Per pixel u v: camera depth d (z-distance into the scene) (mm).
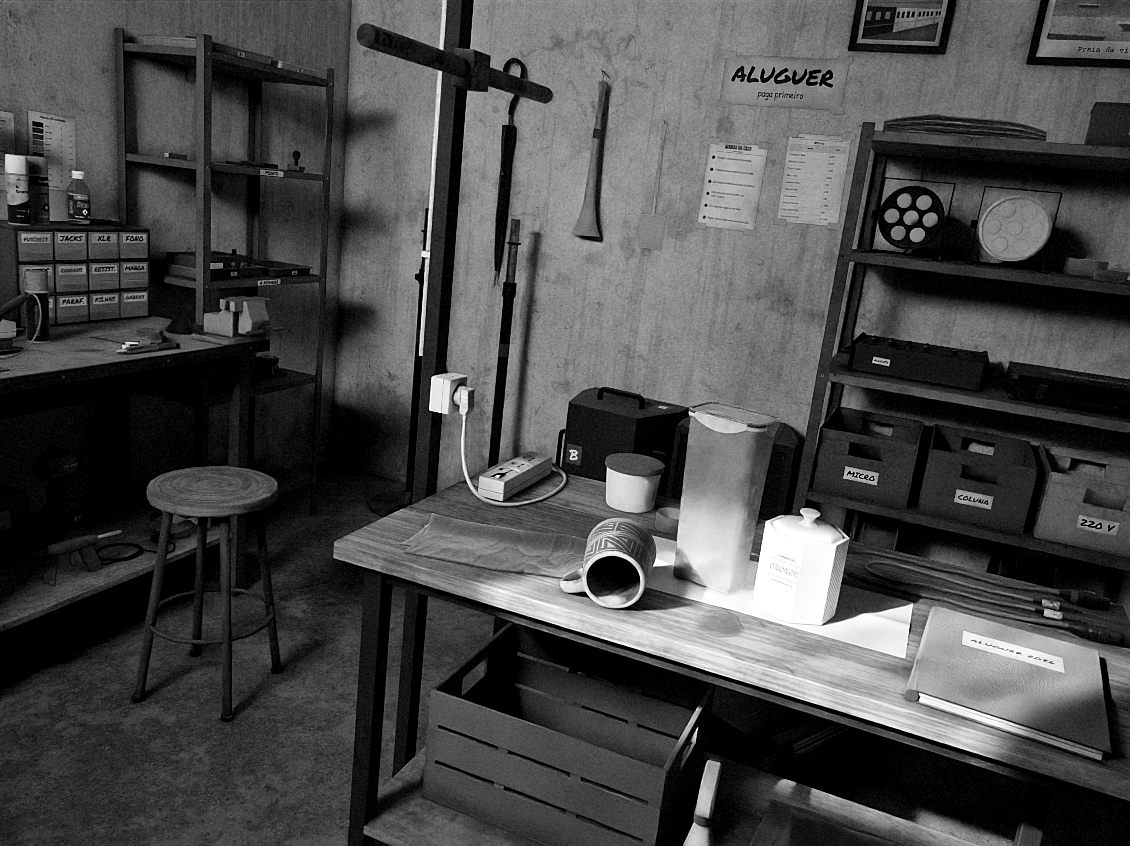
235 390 2701
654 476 1739
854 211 2640
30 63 2566
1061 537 2618
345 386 4107
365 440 4118
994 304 3013
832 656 1265
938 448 3076
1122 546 2562
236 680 2411
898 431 3117
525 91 1703
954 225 3016
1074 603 1548
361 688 1531
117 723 2184
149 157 2825
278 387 3252
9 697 2241
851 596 1473
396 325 3941
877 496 2797
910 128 2597
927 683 1184
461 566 1419
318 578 3049
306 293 3824
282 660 2529
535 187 3571
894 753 2420
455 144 1570
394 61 3711
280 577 3026
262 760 2105
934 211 2708
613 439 3168
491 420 3842
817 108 3113
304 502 3711
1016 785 2345
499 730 1574
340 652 2603
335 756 2147
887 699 1168
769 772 1999
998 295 3003
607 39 3354
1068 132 2846
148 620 2236
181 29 3002
